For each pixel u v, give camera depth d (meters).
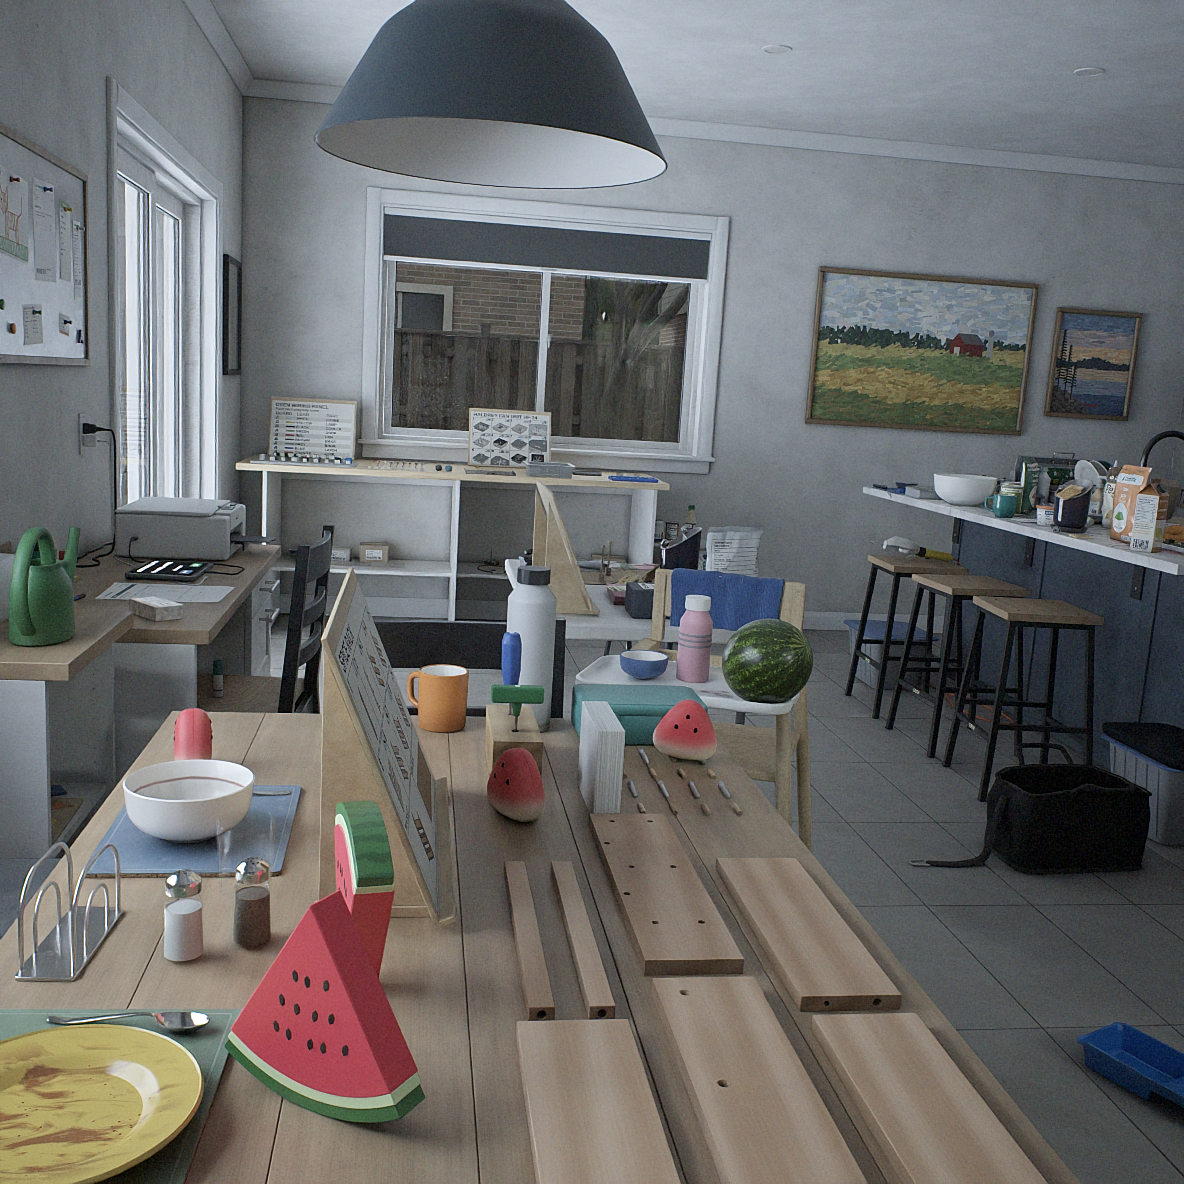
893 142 6.408
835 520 6.804
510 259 6.309
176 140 4.374
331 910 0.896
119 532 3.313
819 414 6.666
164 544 3.337
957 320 6.683
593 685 2.007
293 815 1.500
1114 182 6.680
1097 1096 2.320
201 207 5.302
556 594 3.017
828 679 5.672
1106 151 6.362
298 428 6.112
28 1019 1.004
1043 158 6.549
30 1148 0.834
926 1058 1.010
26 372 2.847
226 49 5.258
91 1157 0.828
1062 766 3.644
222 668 3.100
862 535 6.844
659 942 1.193
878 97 5.533
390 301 6.339
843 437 6.722
